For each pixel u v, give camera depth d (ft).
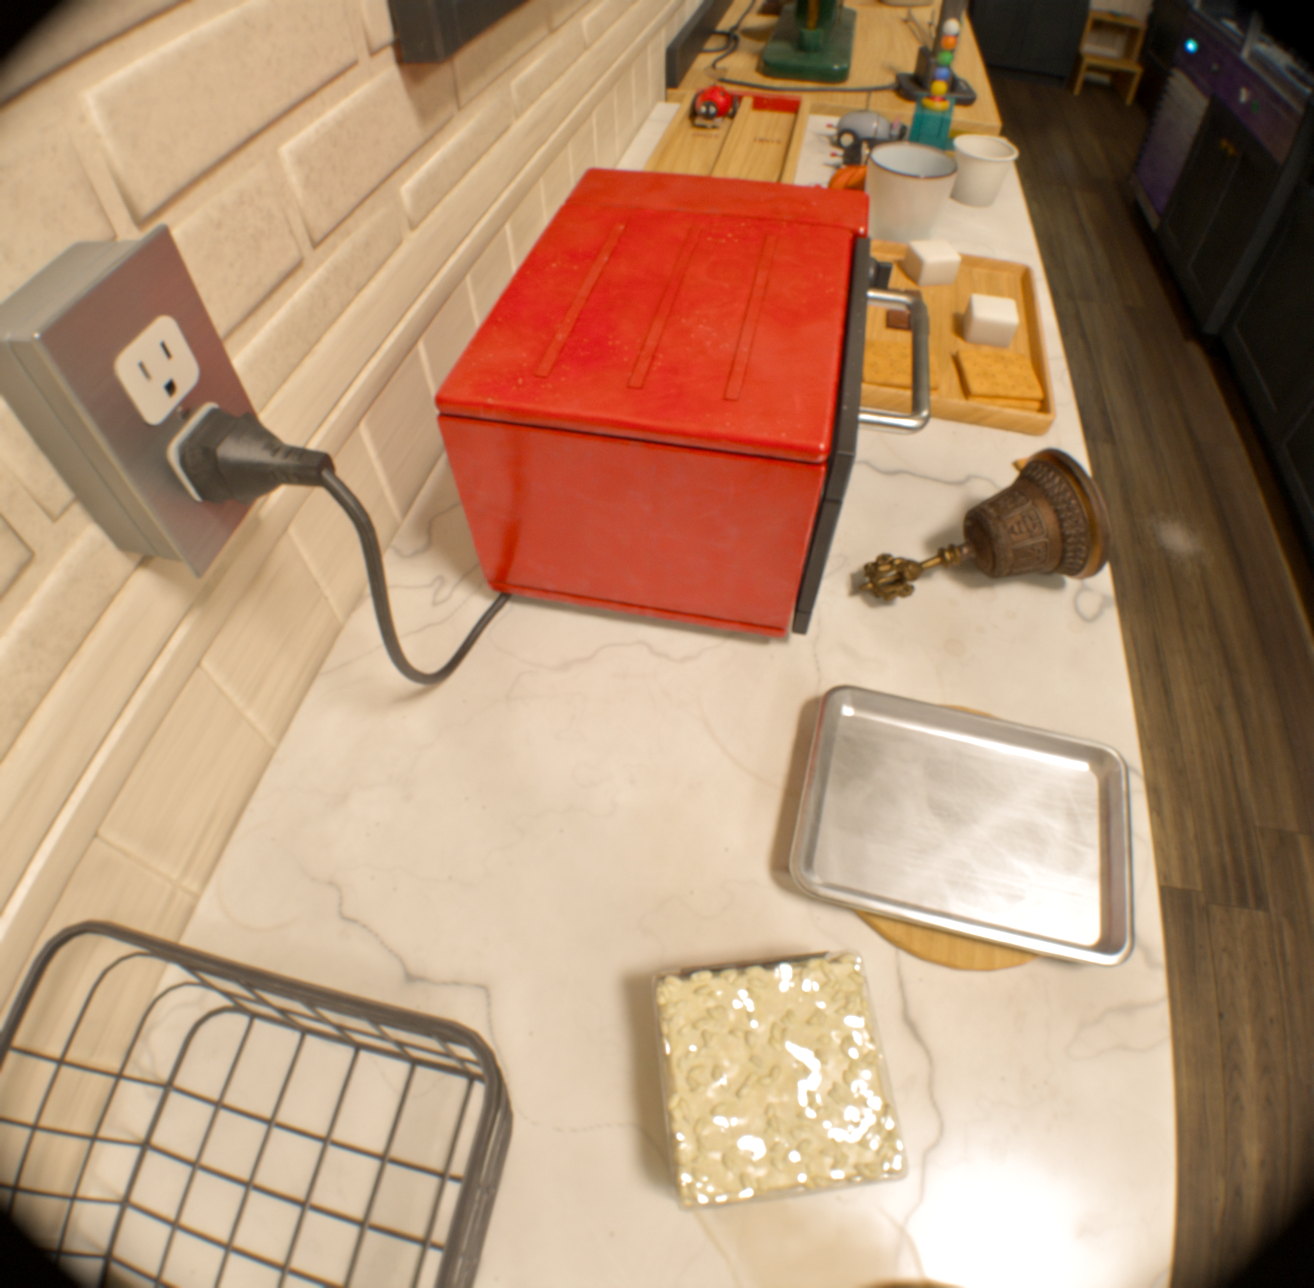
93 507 0.897
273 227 1.153
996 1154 1.006
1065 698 1.456
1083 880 1.209
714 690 1.476
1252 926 3.993
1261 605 5.375
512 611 1.596
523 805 1.339
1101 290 8.026
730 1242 0.952
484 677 1.498
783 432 1.105
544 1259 0.941
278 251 1.177
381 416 1.602
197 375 0.877
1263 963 3.865
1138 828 1.294
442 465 1.868
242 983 0.917
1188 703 4.884
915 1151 1.014
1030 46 11.867
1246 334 6.524
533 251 1.433
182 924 1.218
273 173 1.139
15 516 0.826
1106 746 1.310
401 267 1.540
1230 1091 3.484
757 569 1.329
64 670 0.927
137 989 1.120
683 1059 0.973
